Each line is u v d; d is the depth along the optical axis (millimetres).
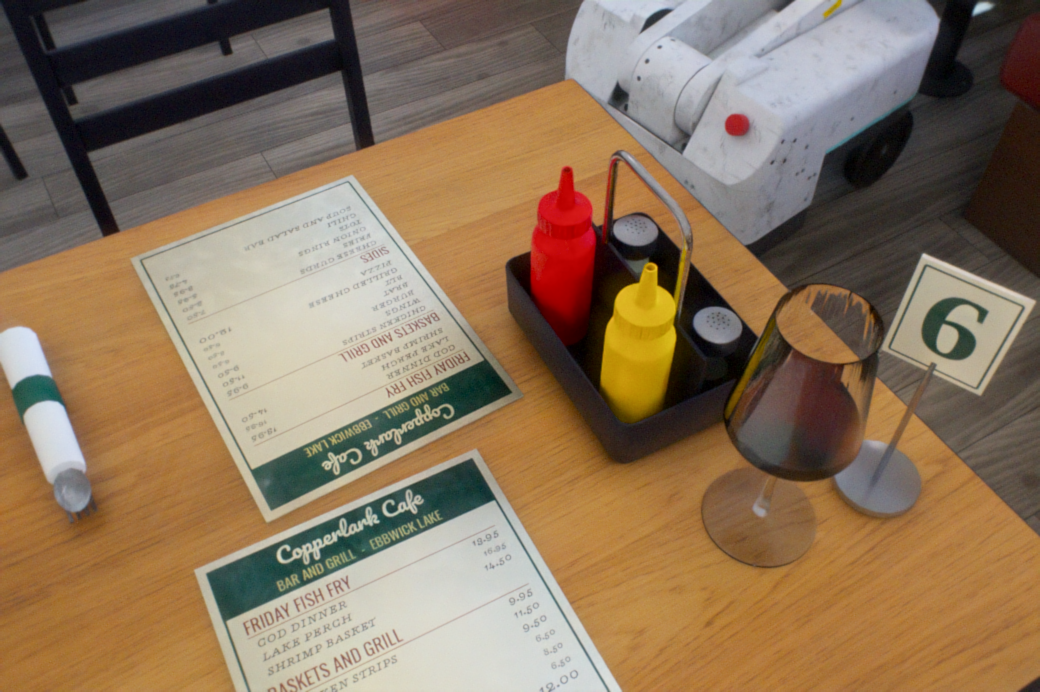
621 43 1891
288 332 877
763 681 681
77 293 909
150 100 1239
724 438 811
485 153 1042
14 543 745
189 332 876
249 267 928
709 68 1781
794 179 1833
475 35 2511
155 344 871
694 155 1812
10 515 760
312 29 2522
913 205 2111
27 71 2397
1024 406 1770
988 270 1988
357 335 875
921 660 691
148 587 722
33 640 696
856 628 706
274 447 798
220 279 918
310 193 995
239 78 1282
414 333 877
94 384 842
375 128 2266
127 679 679
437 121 2284
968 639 702
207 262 932
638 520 761
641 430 749
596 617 710
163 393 836
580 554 742
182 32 1208
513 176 1019
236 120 2281
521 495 775
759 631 704
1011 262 2003
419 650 690
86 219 2064
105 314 893
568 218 766
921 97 2357
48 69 1145
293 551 739
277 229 961
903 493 769
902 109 1976
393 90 2359
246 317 888
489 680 677
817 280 1967
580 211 771
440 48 2473
